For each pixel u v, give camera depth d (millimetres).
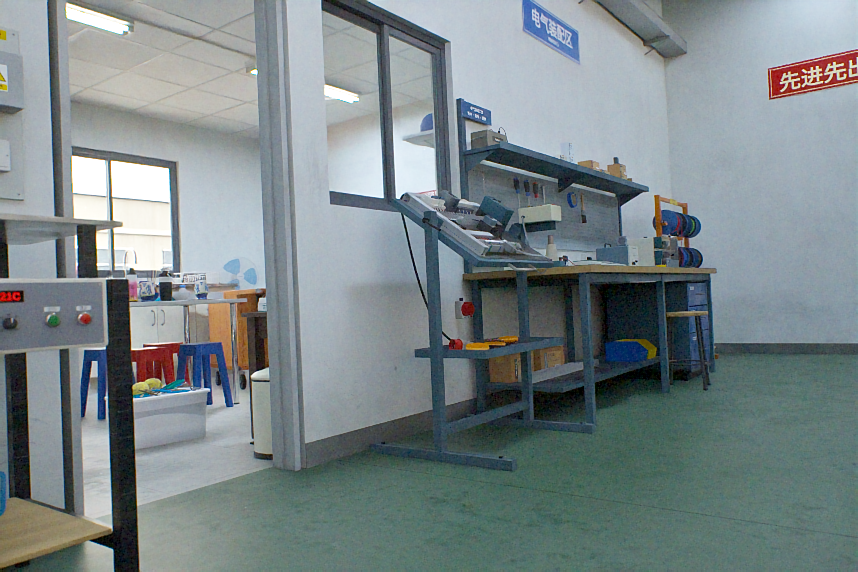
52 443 1963
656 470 2459
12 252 1902
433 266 2748
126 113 6460
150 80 5604
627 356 4490
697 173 6711
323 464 2786
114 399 1475
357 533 1937
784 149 6244
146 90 5853
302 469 2718
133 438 1497
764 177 6348
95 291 1428
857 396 3812
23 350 1312
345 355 2955
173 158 6841
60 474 1976
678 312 4465
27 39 1962
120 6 4226
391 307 3223
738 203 6487
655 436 3024
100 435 3688
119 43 4805
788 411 3464
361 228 3080
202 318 6355
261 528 2019
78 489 2015
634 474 2419
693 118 6728
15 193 1905
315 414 2796
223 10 4350
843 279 5975
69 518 1573
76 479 2012
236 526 2048
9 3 1928
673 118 6846
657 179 6529
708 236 6655
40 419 1940
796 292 6198
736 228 6500
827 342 6054
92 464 2985
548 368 3976
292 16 2803
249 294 5506
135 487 1495
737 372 5092
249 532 1988
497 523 1967
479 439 3133
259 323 3386
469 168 3729
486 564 1670
